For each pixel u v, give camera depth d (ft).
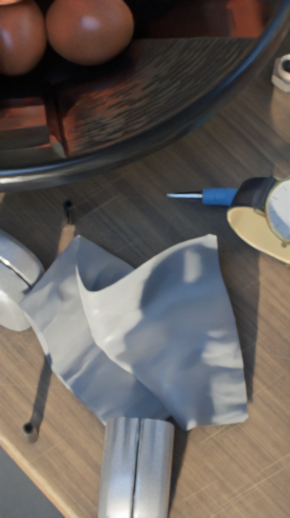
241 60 1.883
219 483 1.943
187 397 1.899
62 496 1.935
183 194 2.094
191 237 2.099
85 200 2.125
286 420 1.980
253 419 1.981
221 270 2.076
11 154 1.844
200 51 1.974
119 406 1.951
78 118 1.957
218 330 1.967
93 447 1.964
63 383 2.003
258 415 1.983
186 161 2.152
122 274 2.011
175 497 1.934
